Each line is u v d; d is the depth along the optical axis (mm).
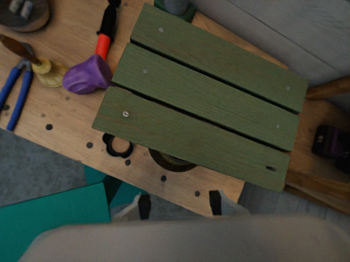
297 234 91
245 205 1282
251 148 277
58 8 449
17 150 1179
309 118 616
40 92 425
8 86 402
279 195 1050
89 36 458
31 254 94
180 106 261
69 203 458
